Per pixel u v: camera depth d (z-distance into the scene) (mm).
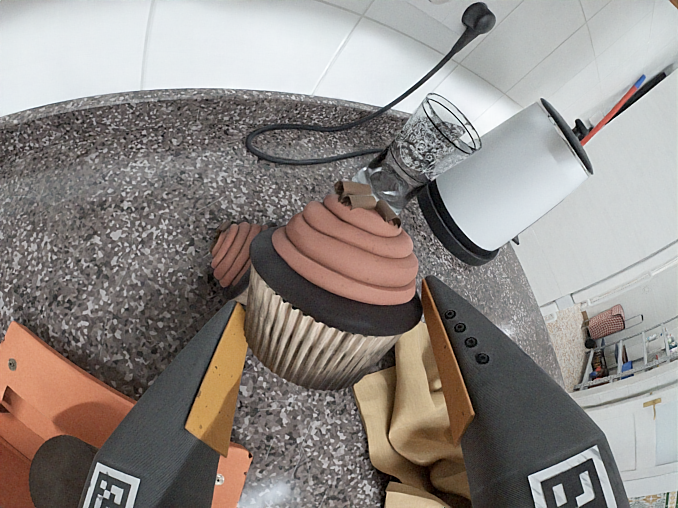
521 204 304
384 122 405
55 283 150
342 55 281
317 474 188
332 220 87
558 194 280
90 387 124
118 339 164
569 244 1050
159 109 224
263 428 188
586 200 946
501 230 340
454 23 229
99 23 126
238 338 103
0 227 130
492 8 211
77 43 128
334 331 80
